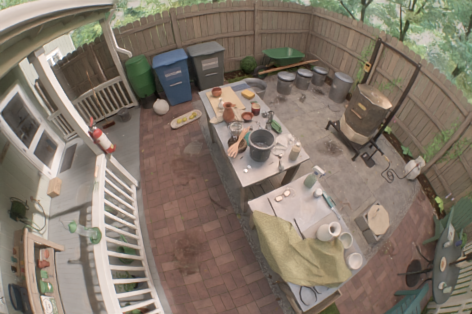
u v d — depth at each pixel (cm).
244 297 121.8
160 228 170.3
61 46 239.8
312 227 98.7
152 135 264.7
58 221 154.5
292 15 312.4
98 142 124.4
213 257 151.0
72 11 59.0
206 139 253.7
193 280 133.9
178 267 142.3
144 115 301.0
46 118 203.9
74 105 258.3
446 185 119.8
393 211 156.0
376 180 191.2
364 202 174.0
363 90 174.6
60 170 220.3
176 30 256.8
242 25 303.7
